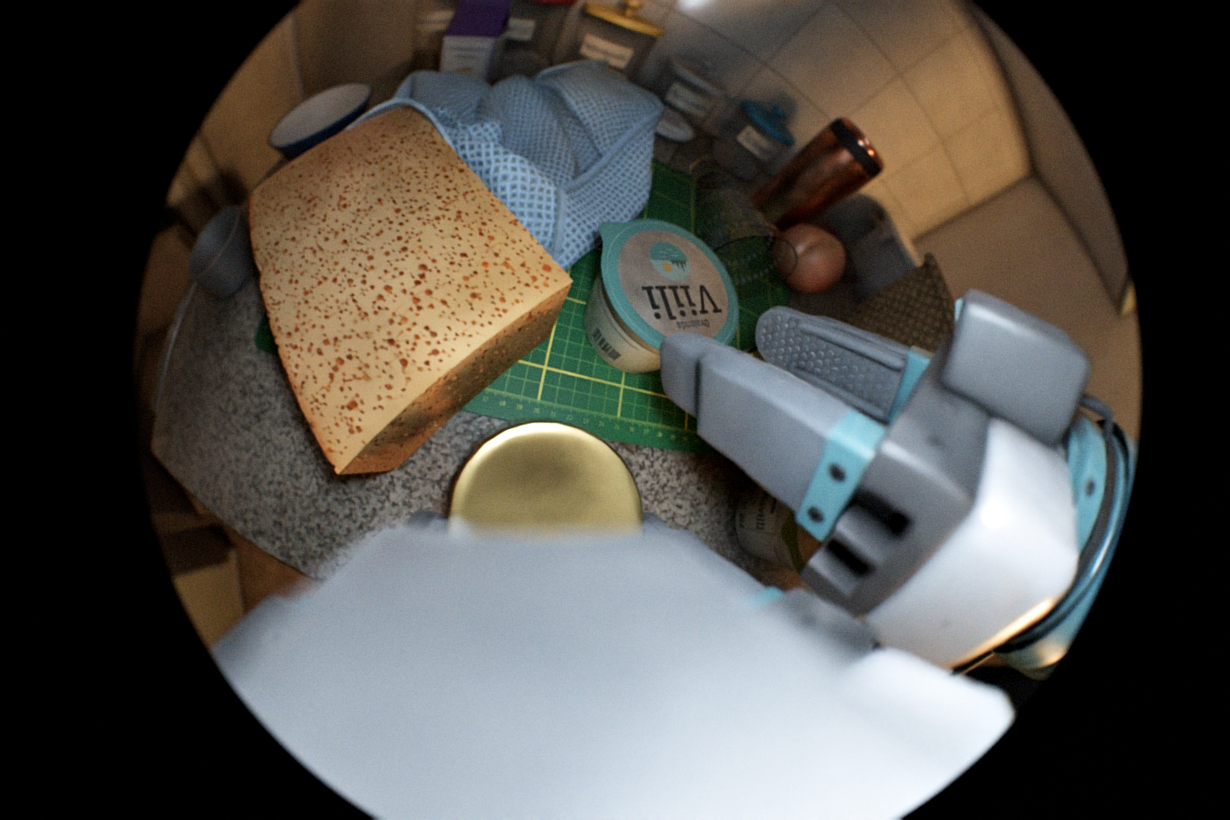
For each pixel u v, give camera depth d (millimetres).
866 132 271
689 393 104
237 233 56
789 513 157
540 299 113
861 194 384
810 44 179
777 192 268
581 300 193
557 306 135
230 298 71
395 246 89
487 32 126
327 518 95
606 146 199
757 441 74
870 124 255
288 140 79
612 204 201
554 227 161
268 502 74
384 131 91
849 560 52
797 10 137
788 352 127
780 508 167
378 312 83
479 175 129
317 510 93
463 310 98
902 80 160
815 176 225
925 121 196
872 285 388
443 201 103
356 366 76
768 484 74
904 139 246
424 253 95
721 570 67
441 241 99
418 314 90
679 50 239
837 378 108
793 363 127
